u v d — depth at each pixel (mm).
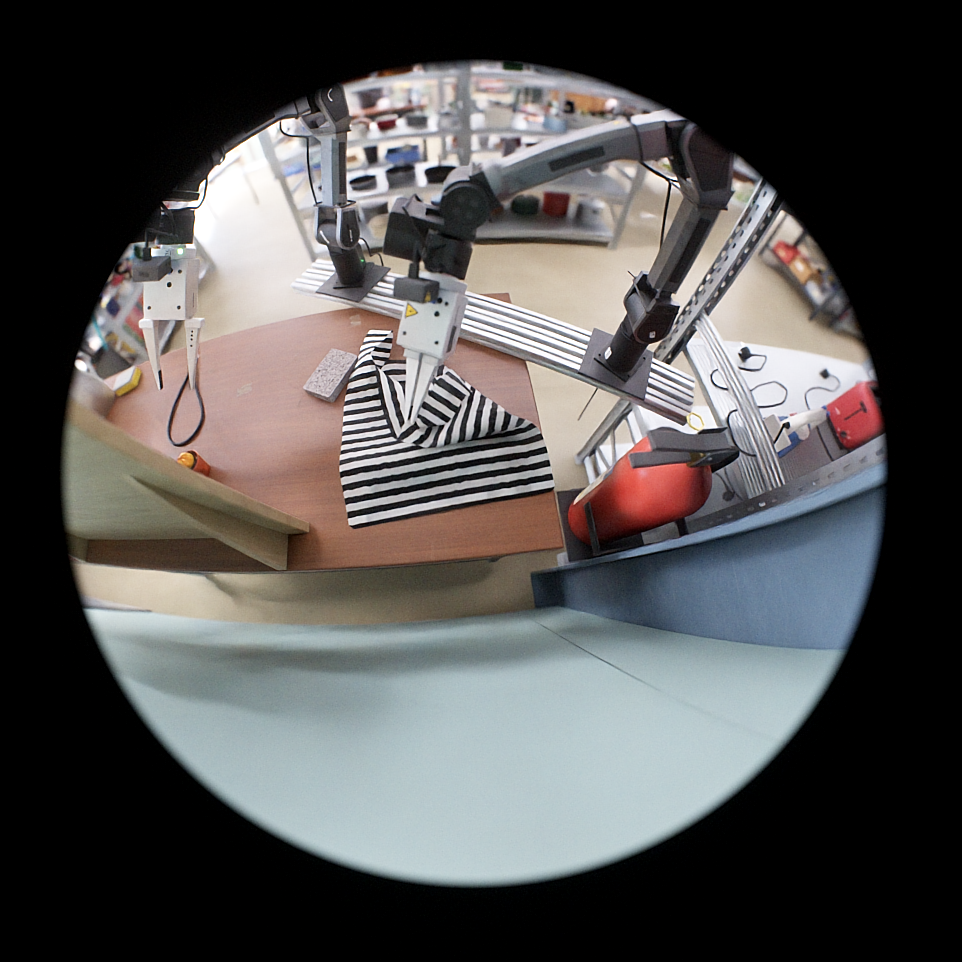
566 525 817
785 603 246
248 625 1093
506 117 1252
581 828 101
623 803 113
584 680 337
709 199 229
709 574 382
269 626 1100
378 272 657
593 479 1359
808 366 711
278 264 2116
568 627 715
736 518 553
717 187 207
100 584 1172
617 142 204
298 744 205
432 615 1229
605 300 1910
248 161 3369
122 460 171
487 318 604
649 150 203
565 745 195
